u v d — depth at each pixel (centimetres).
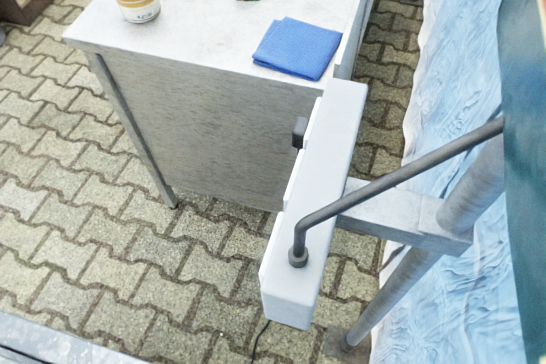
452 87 101.5
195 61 83.2
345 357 128.5
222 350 131.1
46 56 212.2
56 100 194.1
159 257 149.1
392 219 49.4
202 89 92.9
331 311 137.3
